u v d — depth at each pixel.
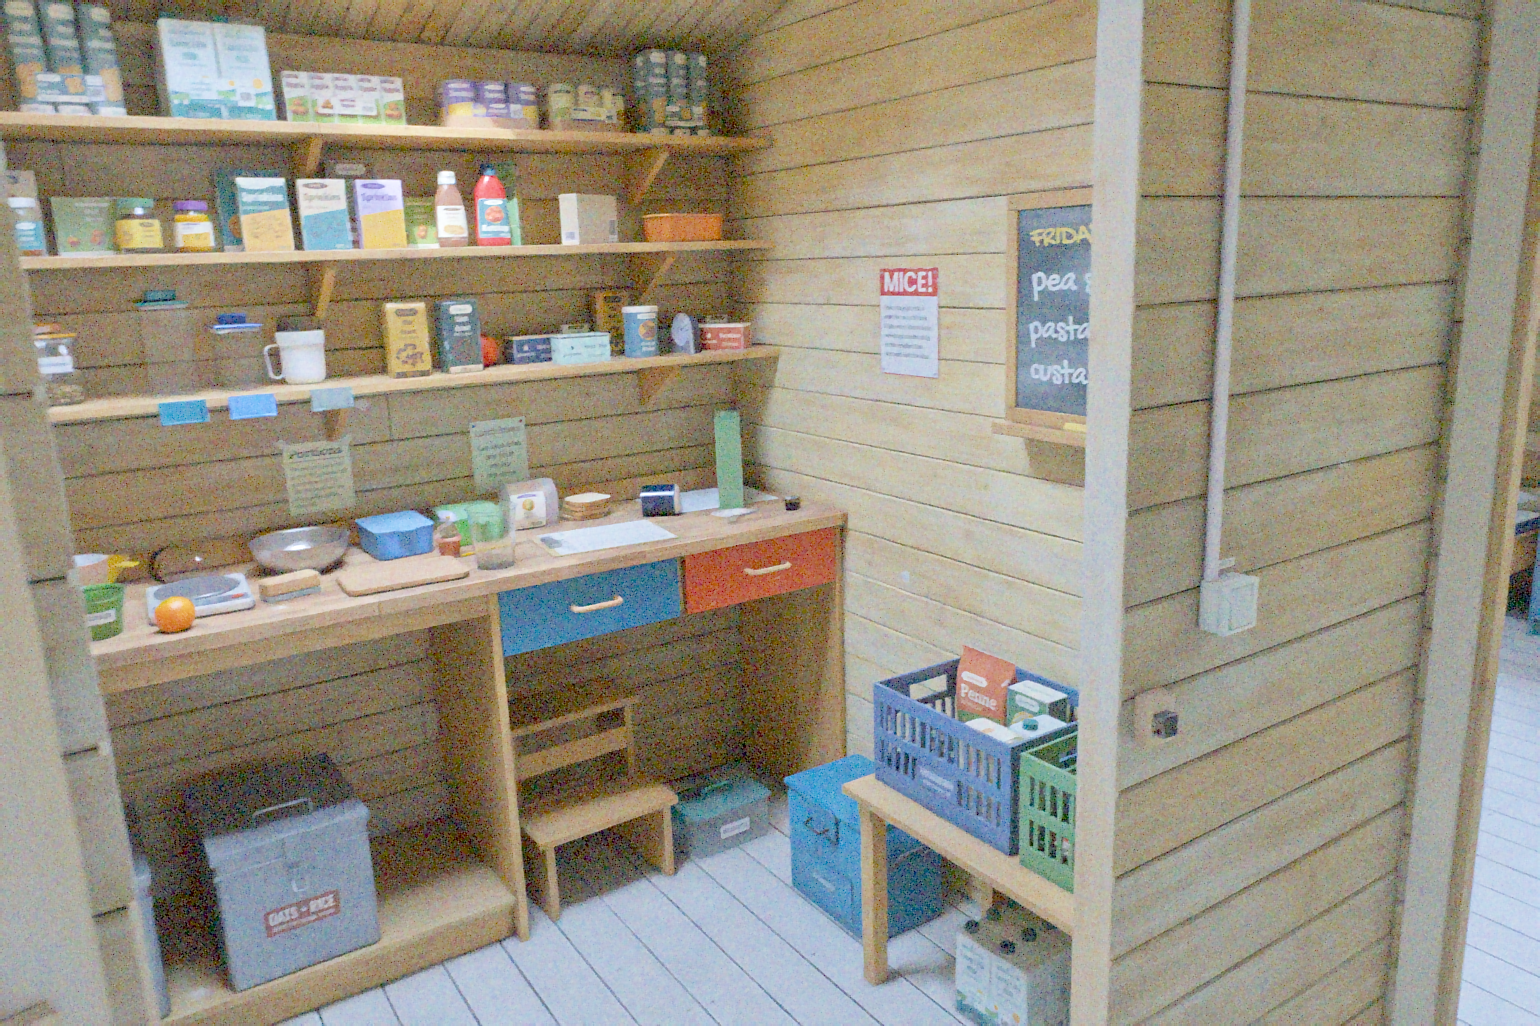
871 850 2.340
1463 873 1.706
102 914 0.744
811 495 3.037
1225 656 1.417
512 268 2.857
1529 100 1.464
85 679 0.710
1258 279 1.324
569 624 2.541
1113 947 1.386
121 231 2.208
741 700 3.493
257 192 2.333
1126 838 1.363
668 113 2.813
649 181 2.905
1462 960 1.781
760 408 3.187
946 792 2.170
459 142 2.586
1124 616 1.289
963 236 2.398
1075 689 2.246
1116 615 1.291
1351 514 1.529
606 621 2.593
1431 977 1.759
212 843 2.266
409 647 2.872
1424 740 1.711
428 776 2.959
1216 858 1.484
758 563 2.807
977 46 2.281
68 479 2.395
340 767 2.826
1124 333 1.221
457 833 2.907
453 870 2.729
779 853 2.966
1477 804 1.685
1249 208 1.292
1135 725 1.329
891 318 2.636
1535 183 1.485
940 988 2.400
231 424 2.553
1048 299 2.205
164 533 2.514
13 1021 0.653
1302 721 1.548
